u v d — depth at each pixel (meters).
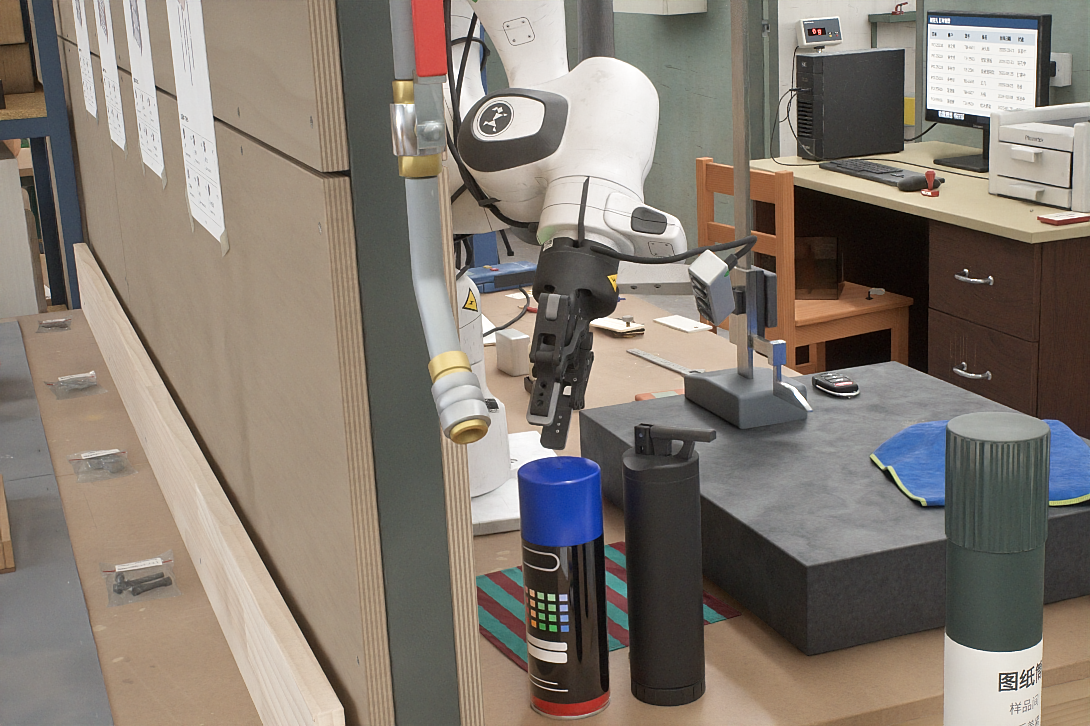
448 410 0.867
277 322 1.165
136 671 1.415
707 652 1.347
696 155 6.474
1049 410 3.550
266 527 1.354
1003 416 1.041
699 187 4.276
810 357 4.590
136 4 1.712
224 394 1.489
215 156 1.331
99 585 1.614
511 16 1.551
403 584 1.028
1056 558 1.369
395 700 1.046
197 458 1.611
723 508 1.418
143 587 1.575
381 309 0.981
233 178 1.265
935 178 3.997
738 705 1.252
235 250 1.306
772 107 6.010
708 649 1.352
